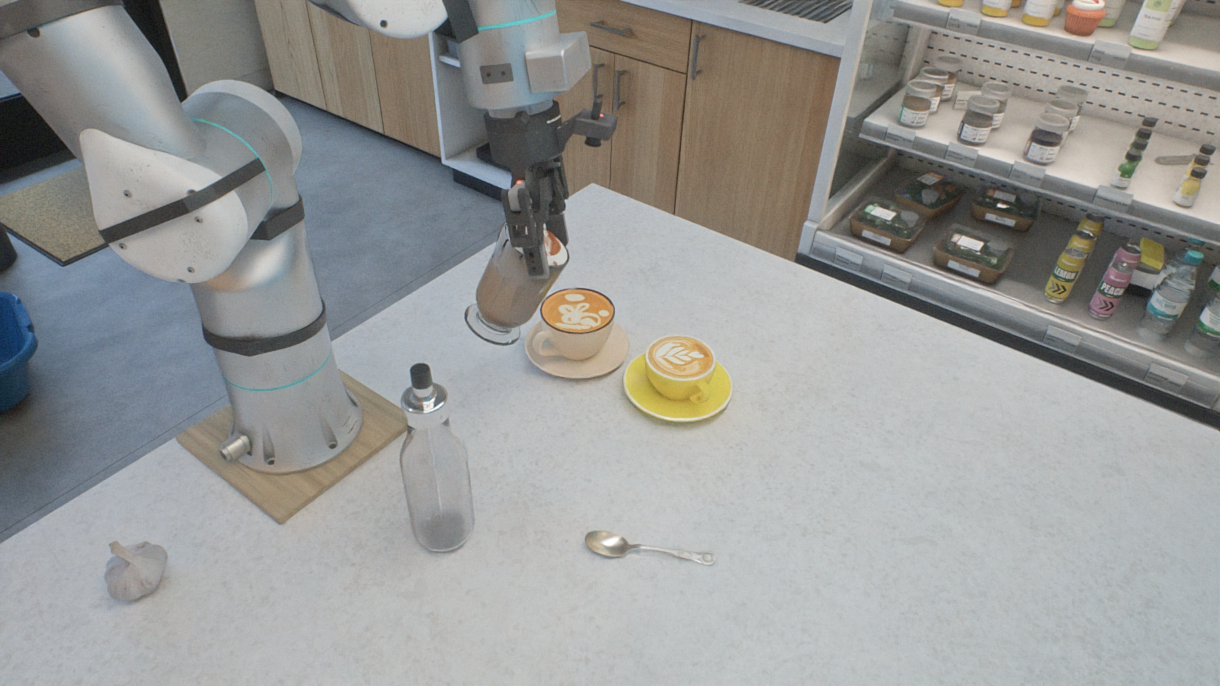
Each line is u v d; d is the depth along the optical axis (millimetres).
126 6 3313
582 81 2533
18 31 602
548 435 1053
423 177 3285
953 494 999
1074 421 1106
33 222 2913
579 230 1439
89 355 2392
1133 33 1670
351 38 3245
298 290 869
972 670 822
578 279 1323
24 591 854
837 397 1127
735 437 1061
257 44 3760
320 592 865
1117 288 1843
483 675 800
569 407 1094
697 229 1455
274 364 892
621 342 1182
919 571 911
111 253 2799
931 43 2240
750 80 2192
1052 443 1073
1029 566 921
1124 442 1079
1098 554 937
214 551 900
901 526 959
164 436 2156
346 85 3417
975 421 1100
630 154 2566
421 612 851
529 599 867
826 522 959
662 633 842
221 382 2323
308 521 935
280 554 900
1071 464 1045
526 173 797
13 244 2821
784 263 1380
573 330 1104
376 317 1229
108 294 2621
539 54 727
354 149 3452
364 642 823
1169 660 838
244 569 883
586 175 2723
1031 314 1850
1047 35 1729
